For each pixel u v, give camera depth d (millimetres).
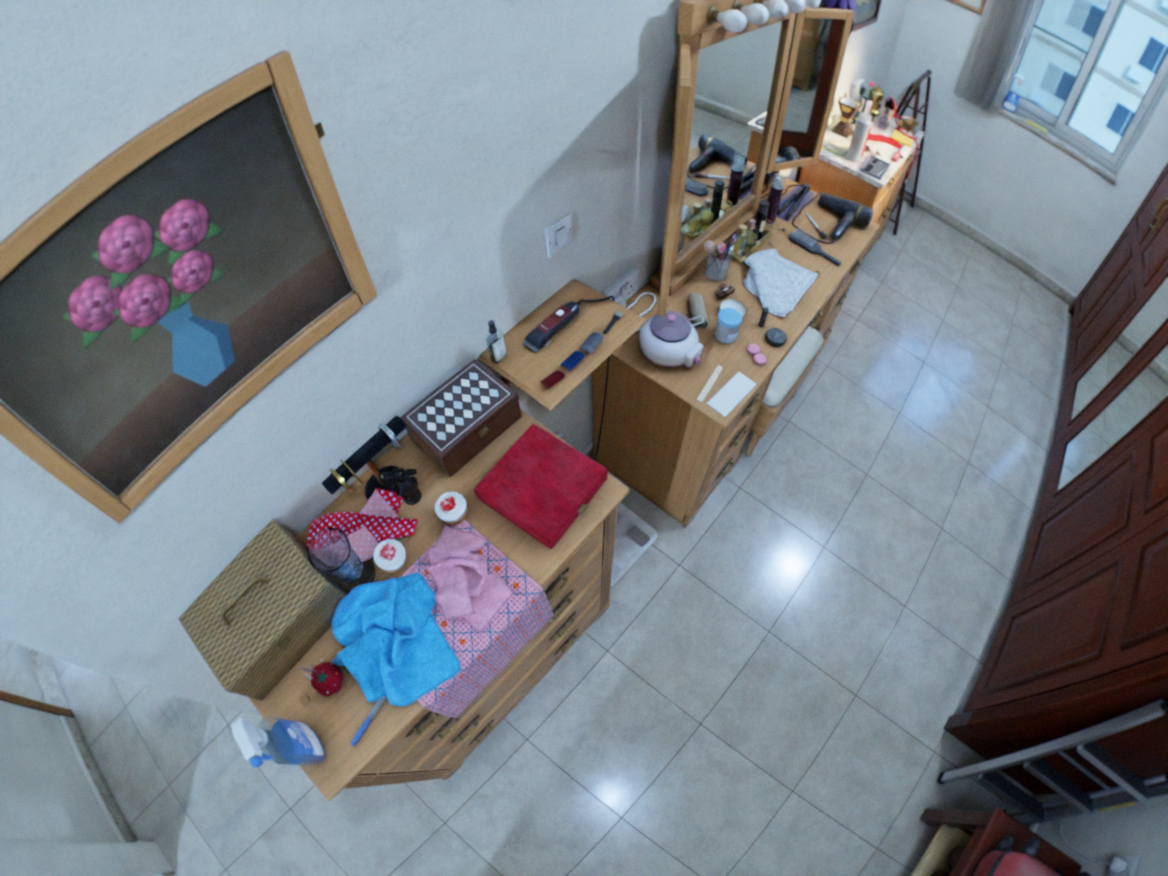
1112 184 2082
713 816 1591
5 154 351
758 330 1688
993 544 2017
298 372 924
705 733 1750
